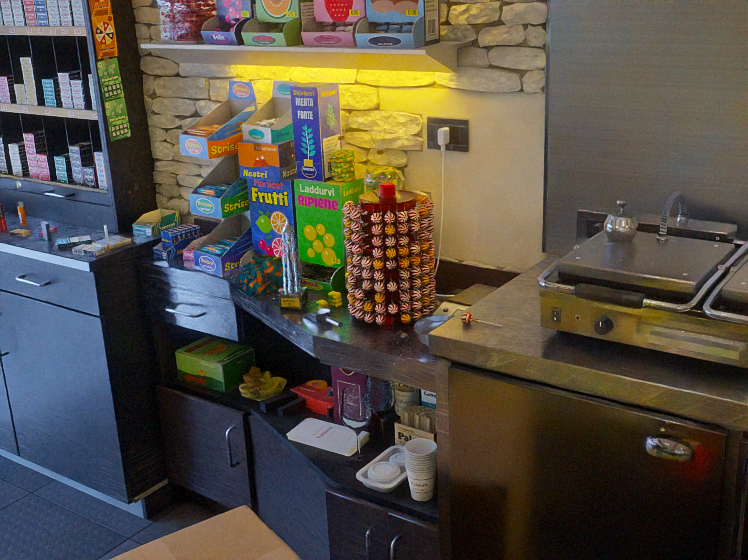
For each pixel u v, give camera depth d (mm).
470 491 1820
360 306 2139
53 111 2935
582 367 1594
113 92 2758
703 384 1511
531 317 1821
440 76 2223
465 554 1878
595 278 1673
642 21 1916
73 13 2760
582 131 2064
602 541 1673
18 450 3182
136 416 2836
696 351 1523
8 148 3184
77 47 2934
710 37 1848
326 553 2369
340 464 2358
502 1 2087
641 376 1549
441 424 1842
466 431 1782
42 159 3063
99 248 2659
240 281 2416
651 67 1934
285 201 2442
